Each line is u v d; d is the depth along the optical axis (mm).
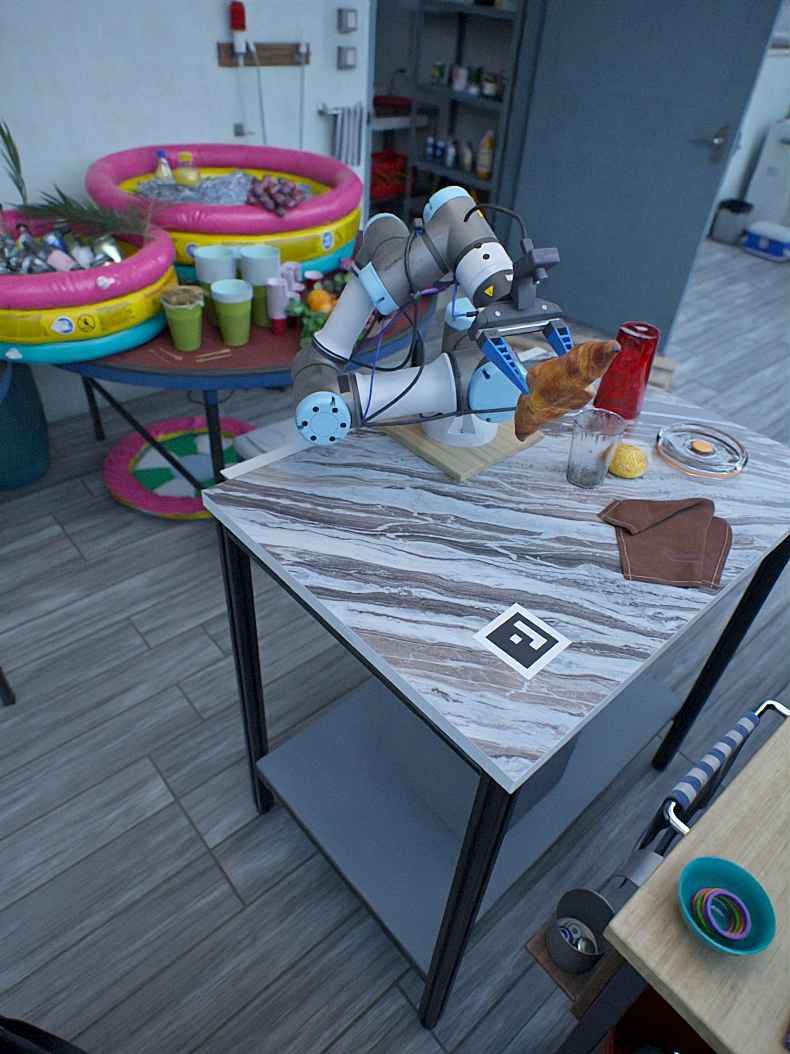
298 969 1331
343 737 1470
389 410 944
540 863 1522
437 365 941
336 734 1474
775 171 5035
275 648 1936
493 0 3618
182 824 1533
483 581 893
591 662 800
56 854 1466
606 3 3084
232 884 1445
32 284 1453
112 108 2314
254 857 1489
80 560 2153
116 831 1512
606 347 666
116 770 1622
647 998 1065
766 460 1171
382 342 1800
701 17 2865
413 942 1173
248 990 1299
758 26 2752
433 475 1069
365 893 1229
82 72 2206
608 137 3330
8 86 2102
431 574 896
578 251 3686
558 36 3287
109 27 2191
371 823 1328
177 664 1870
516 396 936
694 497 1072
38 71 2131
